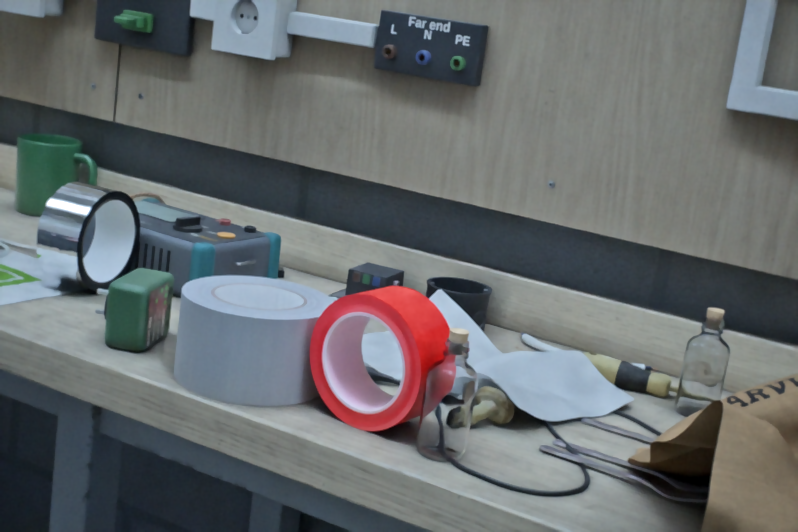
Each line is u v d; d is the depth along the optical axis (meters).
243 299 1.106
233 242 1.319
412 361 0.965
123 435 1.140
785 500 0.795
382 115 1.377
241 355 1.013
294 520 1.504
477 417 1.036
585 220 1.271
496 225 1.369
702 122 1.198
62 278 1.263
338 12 1.390
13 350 1.128
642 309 1.276
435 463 0.953
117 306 1.105
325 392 1.019
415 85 1.352
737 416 0.807
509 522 0.890
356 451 0.956
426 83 1.345
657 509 0.923
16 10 1.578
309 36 1.398
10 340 1.128
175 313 1.249
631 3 1.219
